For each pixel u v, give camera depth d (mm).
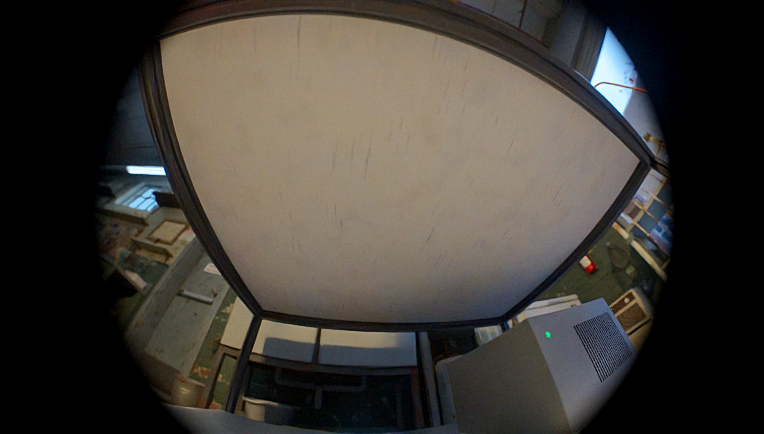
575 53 1250
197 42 172
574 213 435
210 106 244
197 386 667
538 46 178
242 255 494
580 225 471
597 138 290
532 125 289
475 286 642
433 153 328
